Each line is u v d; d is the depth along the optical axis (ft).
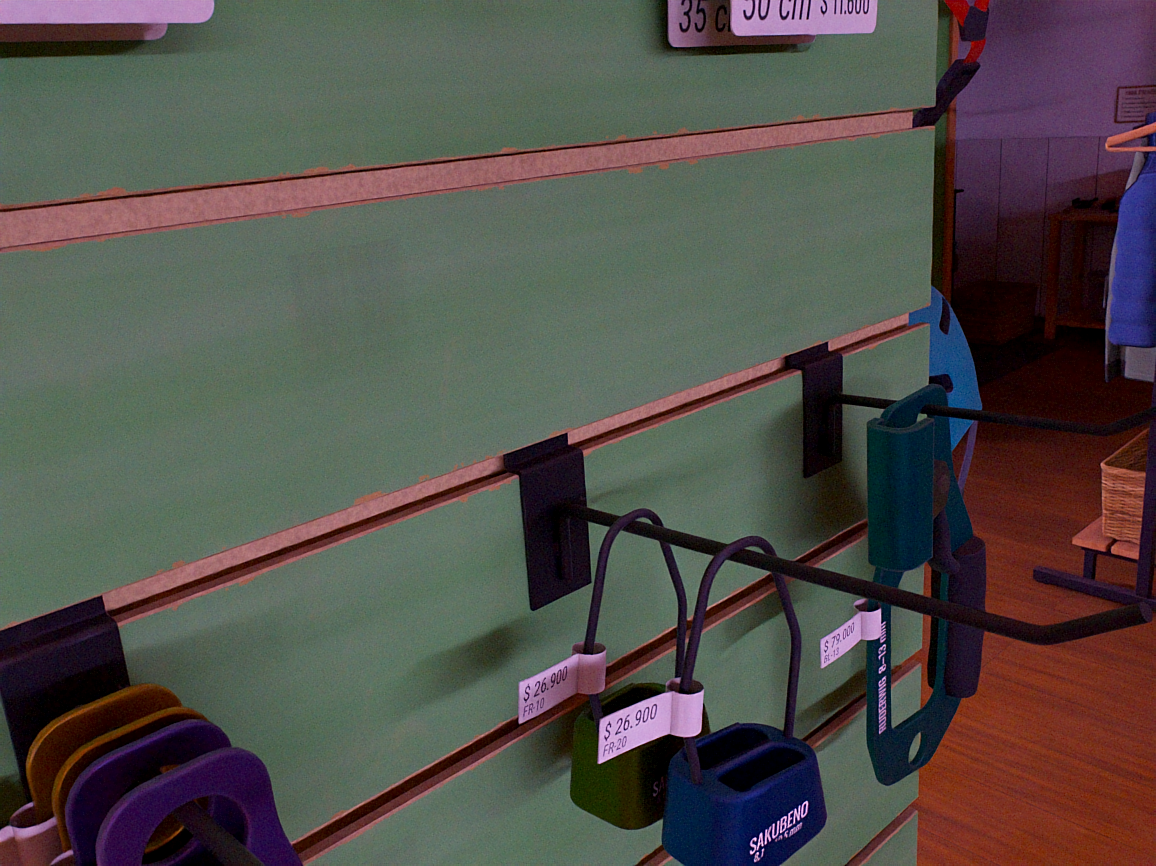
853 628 1.465
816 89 1.487
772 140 1.502
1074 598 8.842
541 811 1.330
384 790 1.202
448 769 1.230
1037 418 1.373
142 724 0.782
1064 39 17.152
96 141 0.841
